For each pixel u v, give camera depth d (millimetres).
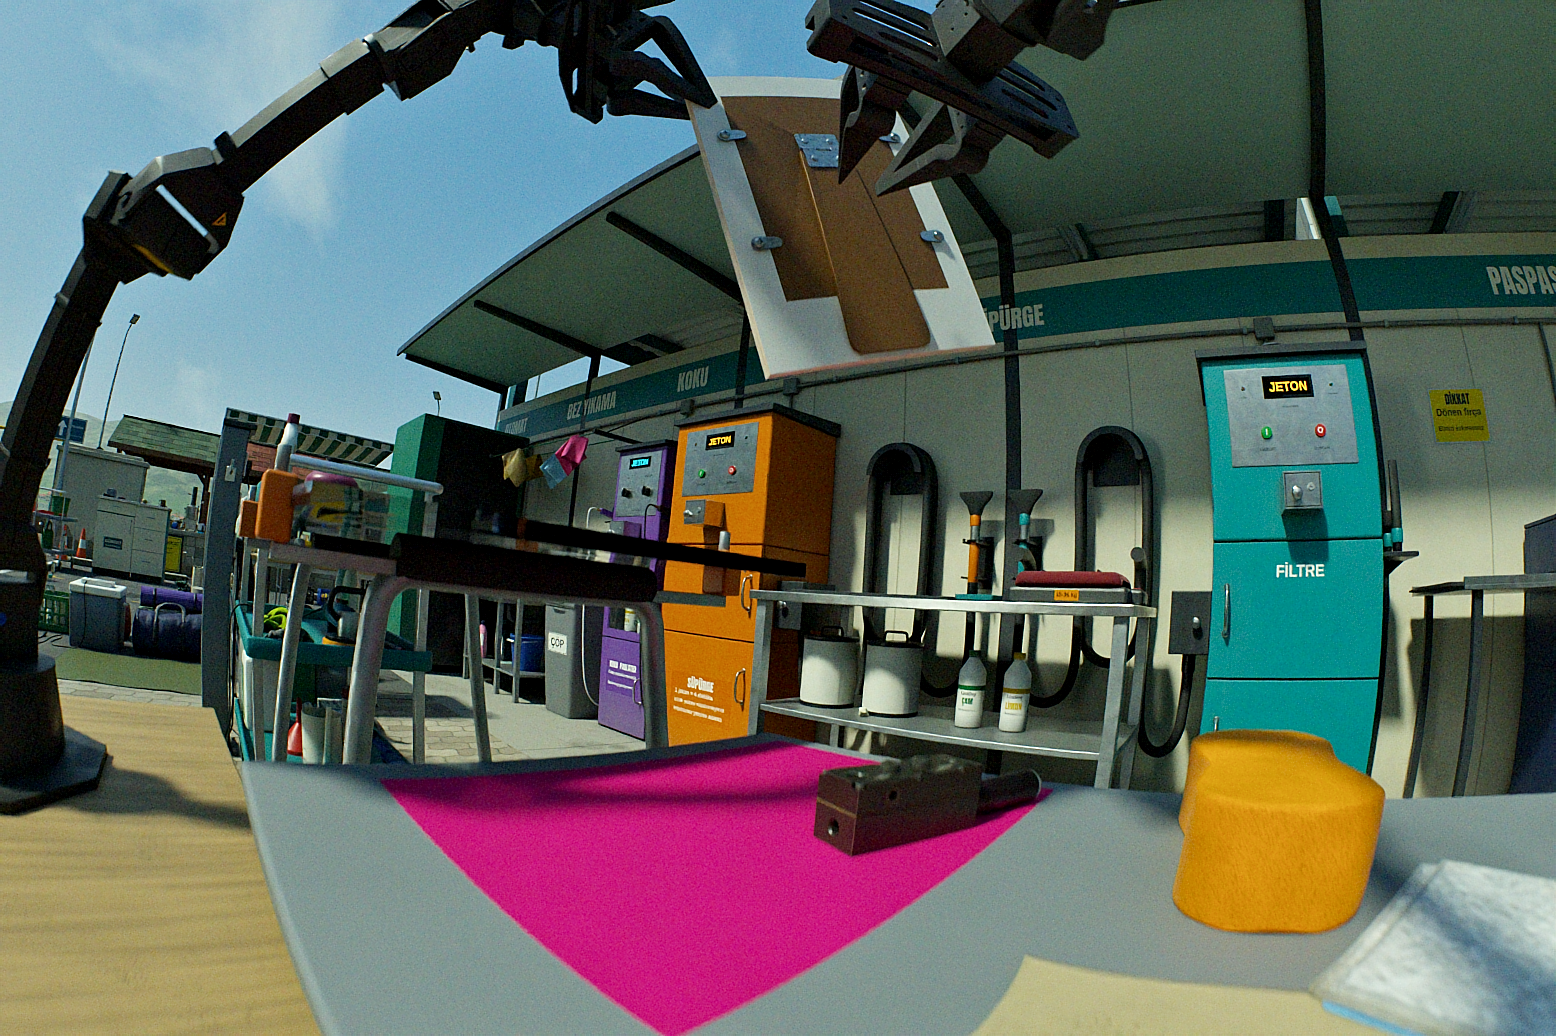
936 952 220
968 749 2329
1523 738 860
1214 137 1587
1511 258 1004
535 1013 153
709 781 481
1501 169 944
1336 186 1523
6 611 202
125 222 212
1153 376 2057
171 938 150
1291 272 1682
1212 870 208
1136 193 2052
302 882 186
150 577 5125
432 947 175
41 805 173
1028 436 2370
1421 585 1284
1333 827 171
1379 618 1116
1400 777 1211
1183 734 1805
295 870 193
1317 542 1276
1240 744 326
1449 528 1225
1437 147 1062
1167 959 182
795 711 2018
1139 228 3724
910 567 2627
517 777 417
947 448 2593
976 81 241
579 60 353
